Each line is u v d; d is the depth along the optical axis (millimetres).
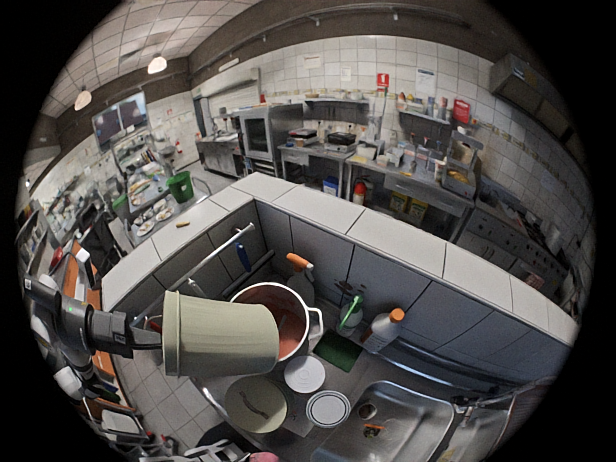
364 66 1558
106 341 103
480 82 800
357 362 497
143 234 1170
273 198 559
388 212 2179
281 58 2029
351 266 463
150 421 471
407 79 1377
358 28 1207
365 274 446
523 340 155
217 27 1890
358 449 333
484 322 255
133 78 2031
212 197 594
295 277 560
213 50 2474
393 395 499
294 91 2334
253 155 2555
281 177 2789
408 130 1769
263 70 2335
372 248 387
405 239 401
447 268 323
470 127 1222
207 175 4078
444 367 401
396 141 1953
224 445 430
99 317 113
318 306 670
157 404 662
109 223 2857
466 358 339
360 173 2482
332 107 2148
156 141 3733
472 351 311
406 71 1316
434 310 352
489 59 499
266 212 574
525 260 882
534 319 139
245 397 271
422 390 366
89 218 833
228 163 3366
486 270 297
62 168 1176
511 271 1051
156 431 410
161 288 381
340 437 399
